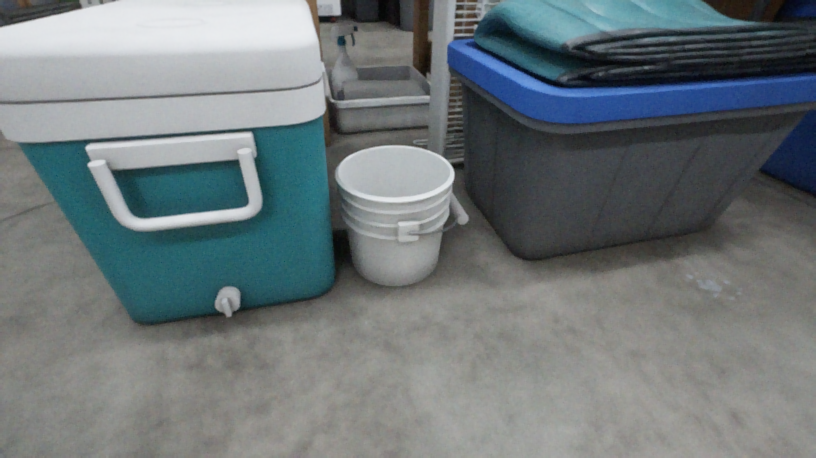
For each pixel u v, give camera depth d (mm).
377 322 597
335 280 674
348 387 506
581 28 530
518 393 501
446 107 930
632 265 714
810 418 481
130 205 471
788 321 608
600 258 730
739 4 1339
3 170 1001
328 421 468
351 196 577
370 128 1233
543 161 579
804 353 559
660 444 451
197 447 443
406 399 493
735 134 640
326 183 552
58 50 370
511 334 580
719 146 645
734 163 688
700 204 741
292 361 538
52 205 865
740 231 808
